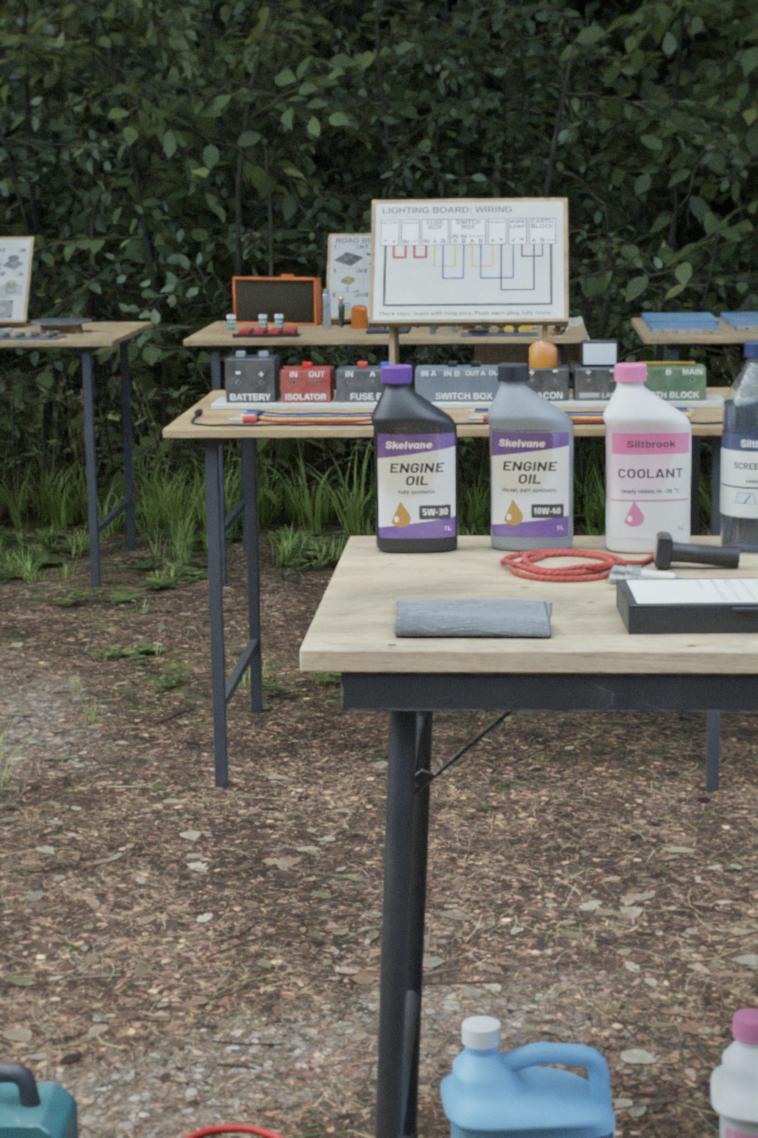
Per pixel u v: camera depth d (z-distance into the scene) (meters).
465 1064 2.380
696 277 7.211
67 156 7.013
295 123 7.221
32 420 7.606
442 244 4.548
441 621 2.027
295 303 6.515
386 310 4.498
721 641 1.999
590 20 9.843
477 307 4.487
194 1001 3.170
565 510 2.446
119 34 7.122
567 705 1.990
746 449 2.404
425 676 1.994
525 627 2.022
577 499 7.155
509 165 7.400
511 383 2.433
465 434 4.028
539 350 4.335
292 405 4.358
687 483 2.428
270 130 10.346
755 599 2.044
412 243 4.554
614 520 2.437
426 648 1.987
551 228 4.544
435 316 4.485
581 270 7.016
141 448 7.205
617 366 2.413
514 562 2.337
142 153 8.034
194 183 7.150
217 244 8.169
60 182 7.392
